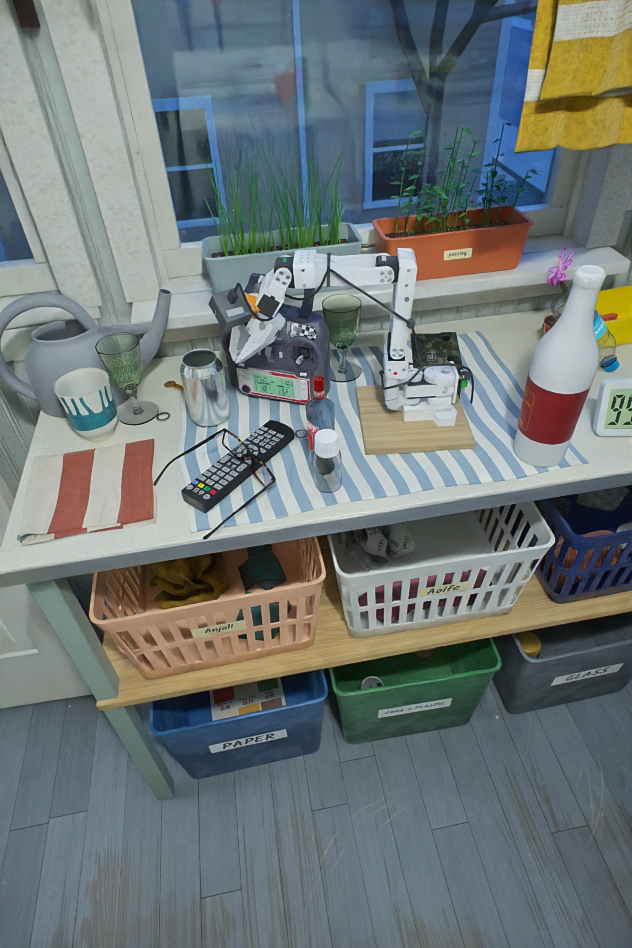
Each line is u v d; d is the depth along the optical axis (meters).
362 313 1.133
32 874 1.286
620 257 1.094
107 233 0.955
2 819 1.368
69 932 1.209
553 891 1.227
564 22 0.613
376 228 1.024
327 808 1.357
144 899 1.244
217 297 0.755
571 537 1.007
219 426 0.963
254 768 1.427
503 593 1.185
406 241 0.993
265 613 0.986
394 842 1.302
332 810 1.353
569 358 0.738
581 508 1.350
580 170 1.093
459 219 1.077
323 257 0.793
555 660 1.295
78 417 0.896
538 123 0.692
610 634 1.561
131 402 1.024
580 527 1.308
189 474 0.878
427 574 0.987
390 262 0.775
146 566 1.271
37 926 1.219
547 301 1.205
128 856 1.303
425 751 1.441
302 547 1.169
